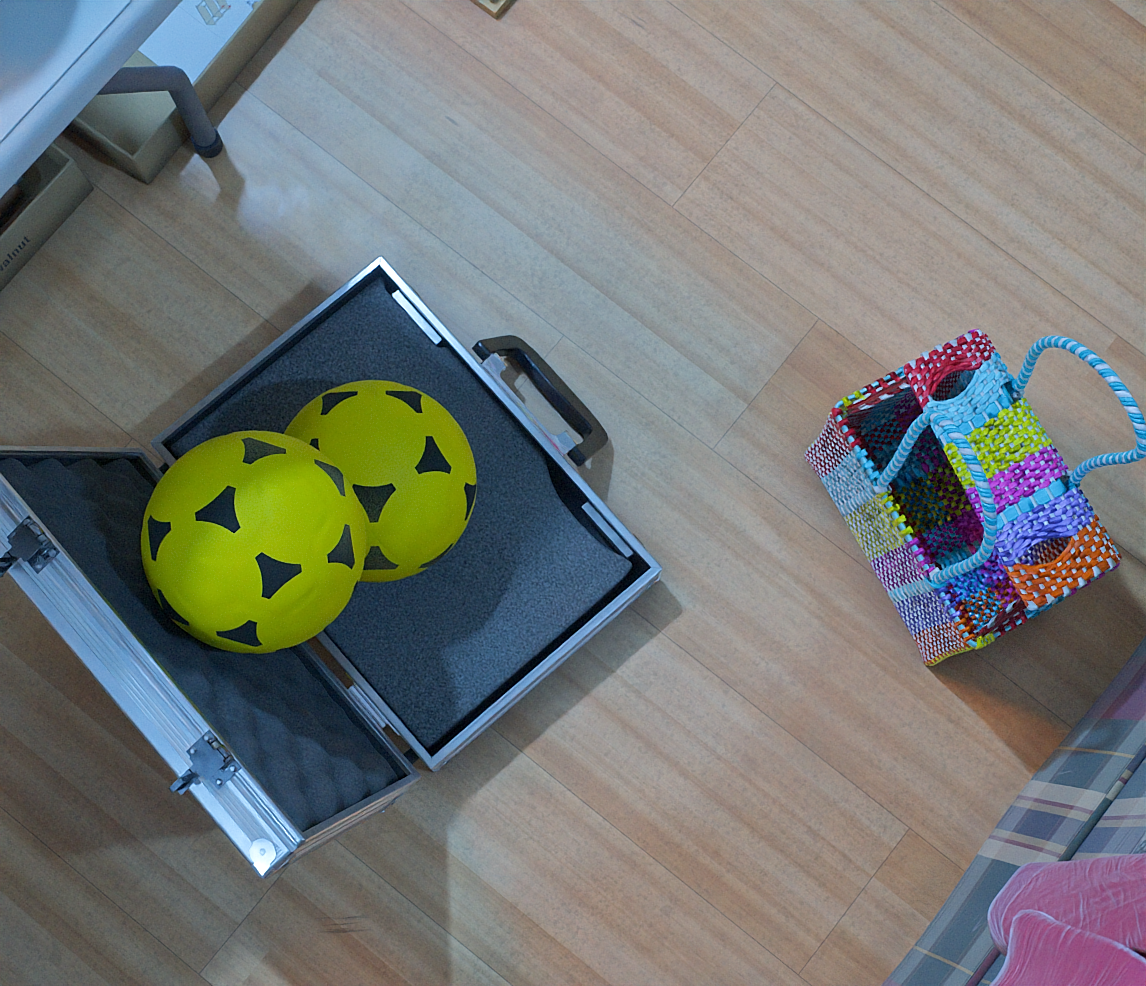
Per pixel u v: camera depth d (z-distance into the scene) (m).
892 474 1.630
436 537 1.708
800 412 1.929
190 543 1.506
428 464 1.682
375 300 1.894
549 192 1.972
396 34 2.004
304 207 1.965
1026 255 1.966
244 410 1.870
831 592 1.893
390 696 1.817
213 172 1.971
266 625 1.532
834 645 1.883
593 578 1.842
